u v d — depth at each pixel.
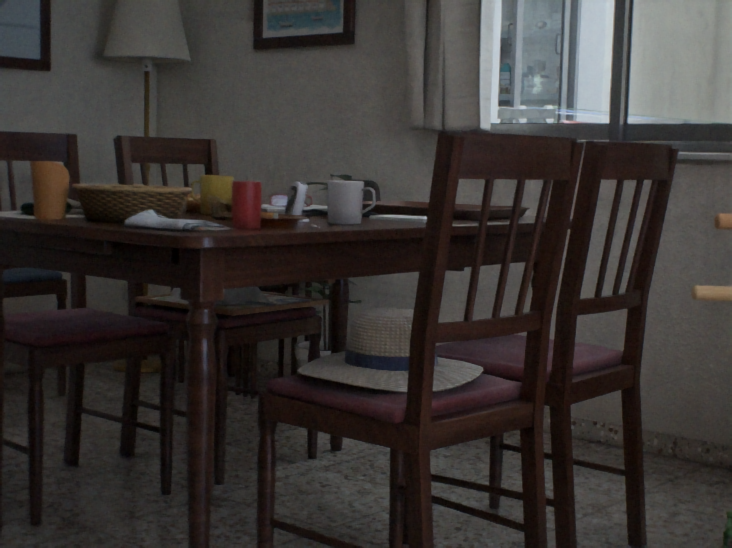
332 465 3.471
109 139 5.023
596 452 3.712
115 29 4.732
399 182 4.325
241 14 4.815
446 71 3.961
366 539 2.803
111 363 5.057
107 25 4.965
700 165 3.558
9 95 4.640
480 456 3.623
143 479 3.269
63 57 4.814
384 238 2.476
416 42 4.008
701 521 3.015
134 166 5.136
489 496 3.082
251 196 2.315
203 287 2.181
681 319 3.628
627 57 3.771
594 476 3.425
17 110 4.673
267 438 2.340
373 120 4.389
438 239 2.015
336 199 2.562
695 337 3.601
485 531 2.887
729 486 3.355
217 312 3.198
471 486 2.664
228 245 2.138
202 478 2.233
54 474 3.296
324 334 4.266
